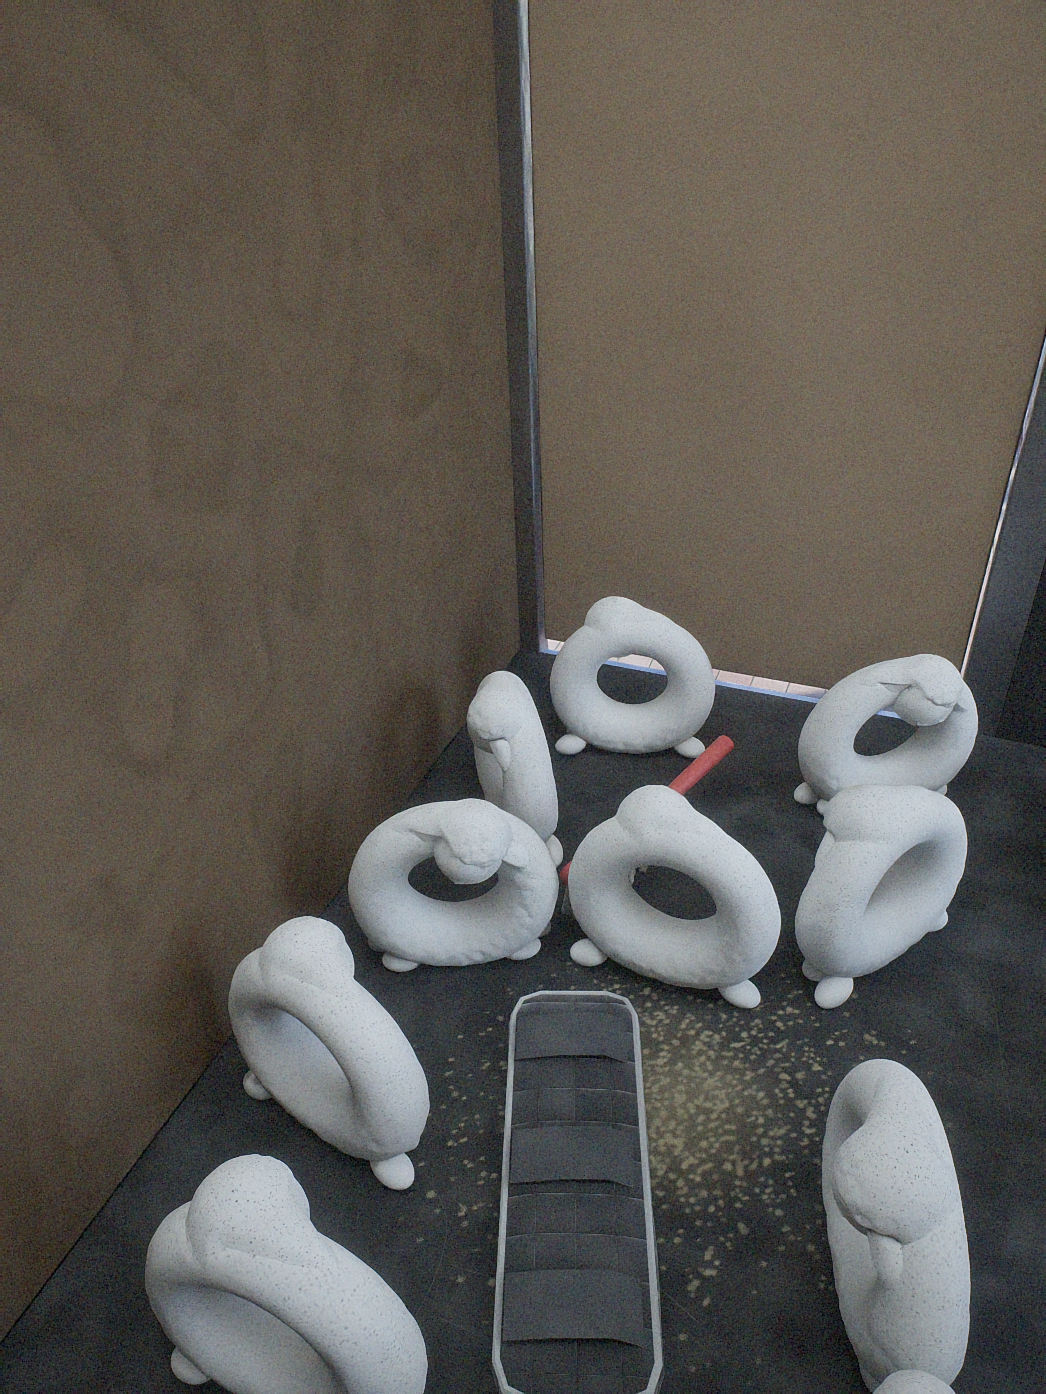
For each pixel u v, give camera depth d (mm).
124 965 802
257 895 962
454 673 1298
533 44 1079
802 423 1183
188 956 878
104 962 779
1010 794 1206
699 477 1266
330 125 849
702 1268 778
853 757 1141
